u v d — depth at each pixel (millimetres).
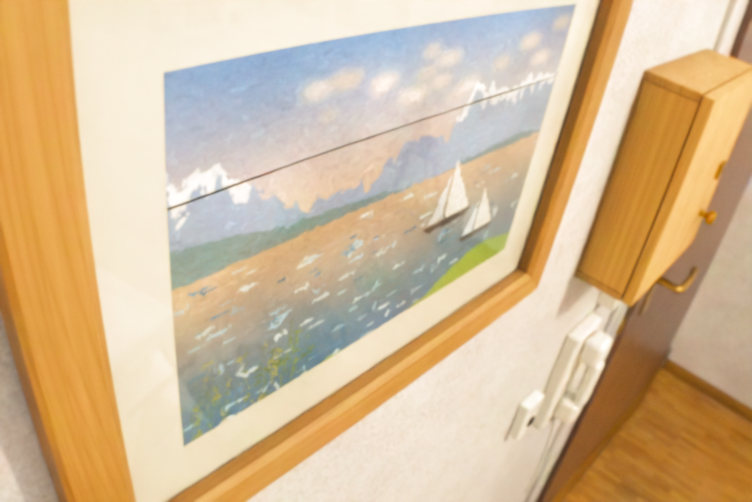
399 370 538
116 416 307
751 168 1767
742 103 827
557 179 609
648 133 749
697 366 2518
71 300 251
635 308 1265
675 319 1966
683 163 732
